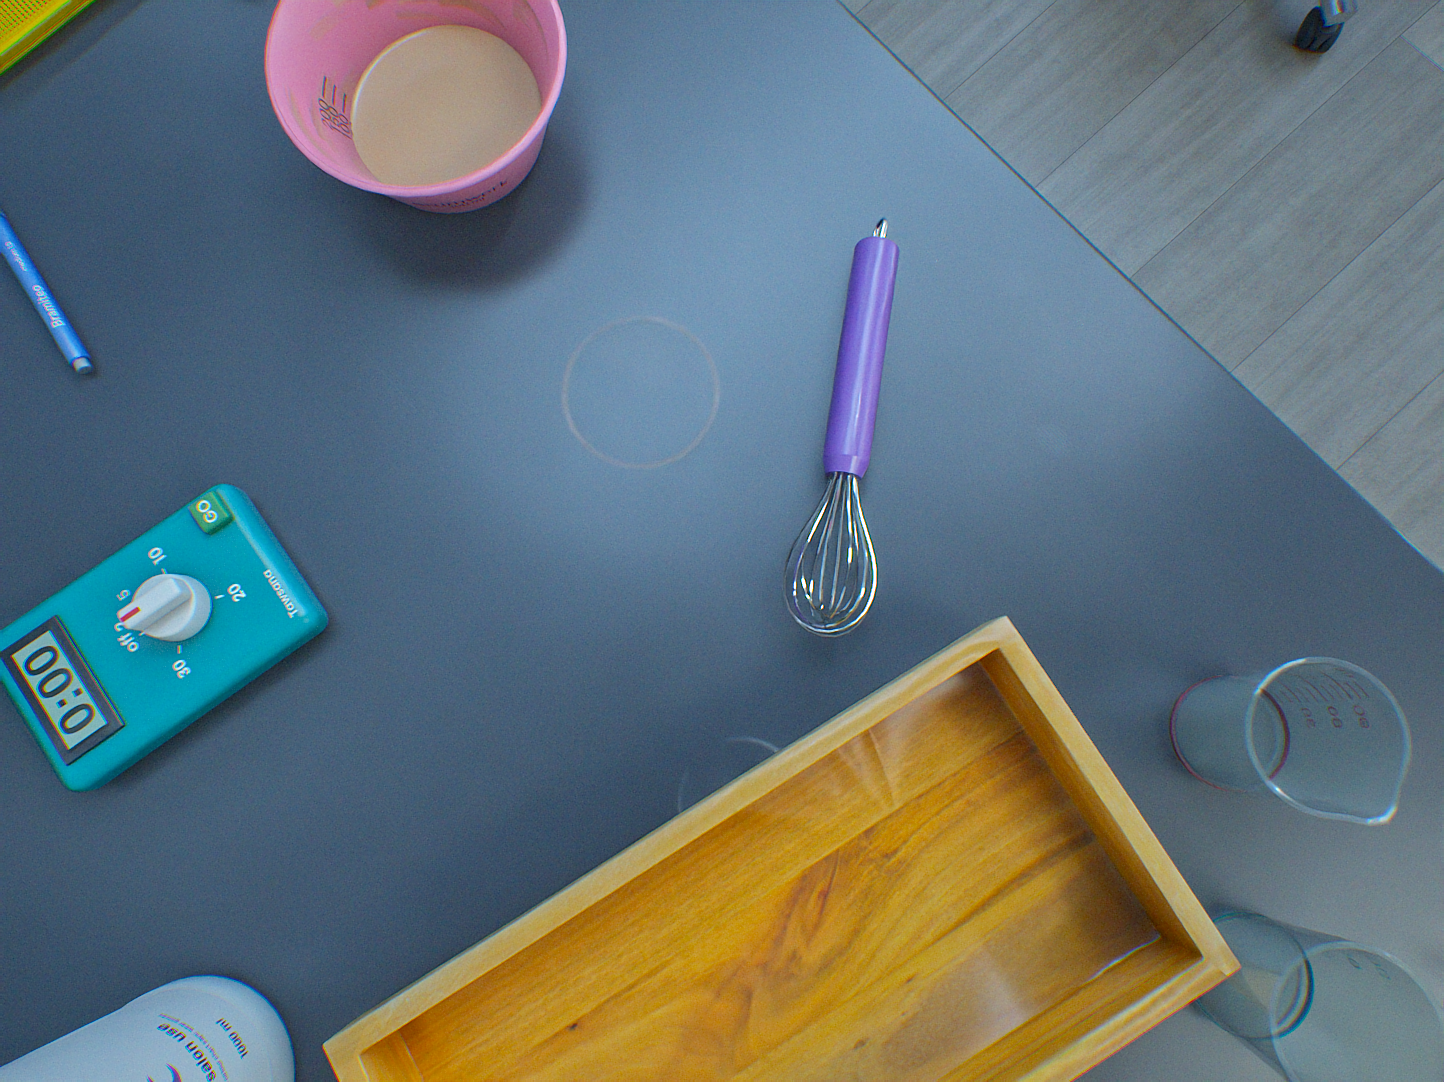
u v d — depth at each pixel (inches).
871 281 19.10
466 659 19.02
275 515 19.61
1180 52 59.90
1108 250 58.01
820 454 19.46
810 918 17.63
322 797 18.69
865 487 19.33
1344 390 56.21
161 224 20.70
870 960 17.49
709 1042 17.35
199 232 20.65
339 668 19.07
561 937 17.73
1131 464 19.23
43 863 18.66
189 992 17.15
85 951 18.38
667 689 18.80
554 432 19.71
